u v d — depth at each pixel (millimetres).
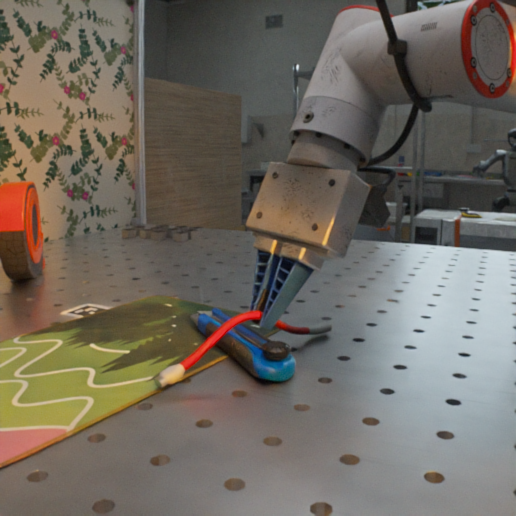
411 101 435
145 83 1490
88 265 841
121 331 524
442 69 375
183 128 1687
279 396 389
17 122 965
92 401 370
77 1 1064
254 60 6297
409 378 418
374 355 469
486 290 693
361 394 391
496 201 4353
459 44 354
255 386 406
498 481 273
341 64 453
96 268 819
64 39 1047
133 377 415
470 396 382
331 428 341
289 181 475
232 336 470
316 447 318
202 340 503
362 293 681
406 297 661
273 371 406
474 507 252
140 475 285
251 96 6398
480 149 5268
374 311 603
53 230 1081
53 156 1061
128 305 616
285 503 262
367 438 327
